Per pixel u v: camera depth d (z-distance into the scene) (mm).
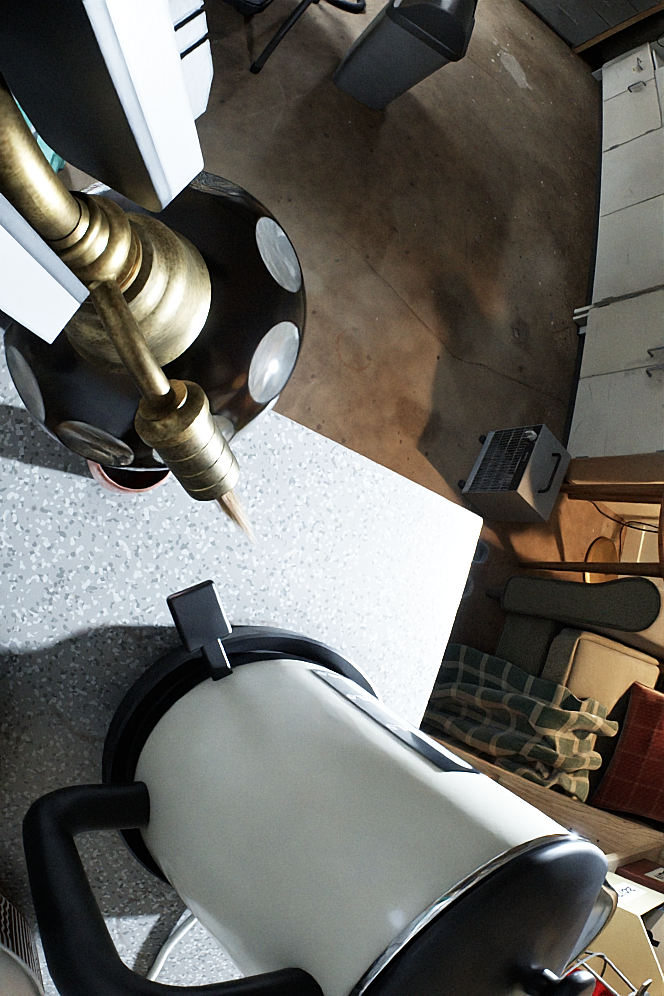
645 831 690
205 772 207
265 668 271
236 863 163
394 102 1522
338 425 1399
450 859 133
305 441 336
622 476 1656
